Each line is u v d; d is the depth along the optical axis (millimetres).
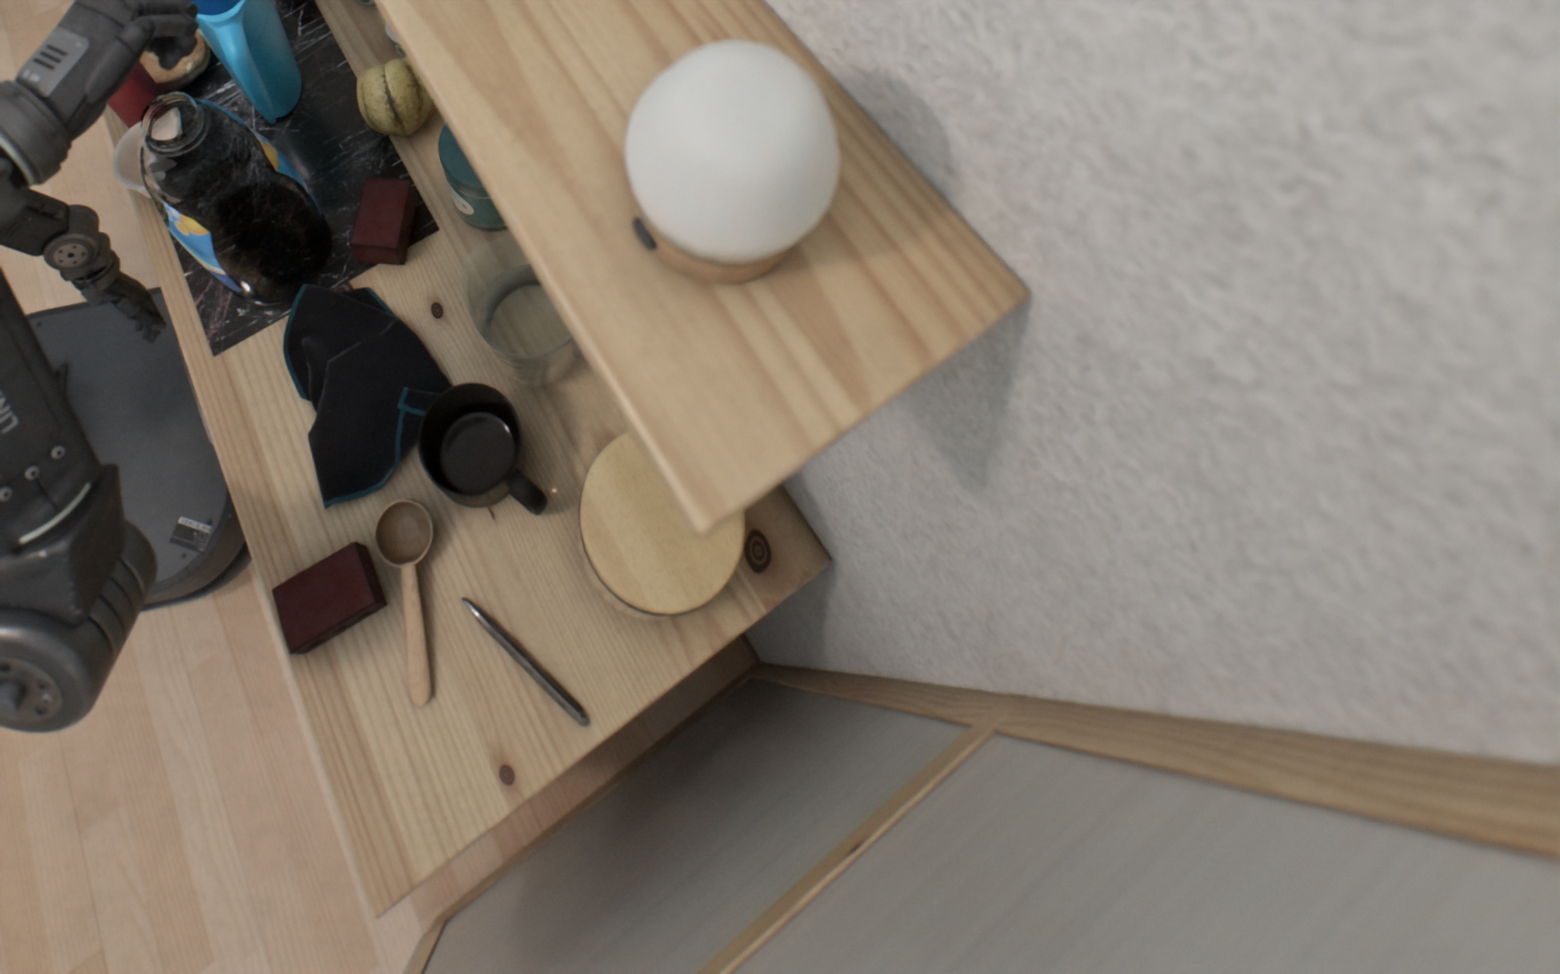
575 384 880
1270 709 355
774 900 538
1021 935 351
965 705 608
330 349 904
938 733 605
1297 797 314
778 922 498
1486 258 212
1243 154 257
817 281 374
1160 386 329
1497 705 263
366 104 989
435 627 770
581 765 1325
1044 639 500
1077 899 348
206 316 928
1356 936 251
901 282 373
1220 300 287
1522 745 262
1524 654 248
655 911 663
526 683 746
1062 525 431
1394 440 254
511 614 774
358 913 1243
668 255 366
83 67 517
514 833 1285
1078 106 304
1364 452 265
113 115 1072
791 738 848
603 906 763
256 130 1052
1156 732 412
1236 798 339
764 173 306
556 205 397
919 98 381
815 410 346
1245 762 349
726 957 500
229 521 1308
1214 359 300
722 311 368
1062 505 423
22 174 495
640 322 367
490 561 797
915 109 387
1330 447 275
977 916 382
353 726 733
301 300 911
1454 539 252
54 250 1198
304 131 1049
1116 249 318
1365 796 291
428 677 742
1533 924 221
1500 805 254
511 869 1198
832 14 411
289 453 852
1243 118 252
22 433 497
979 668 603
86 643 530
